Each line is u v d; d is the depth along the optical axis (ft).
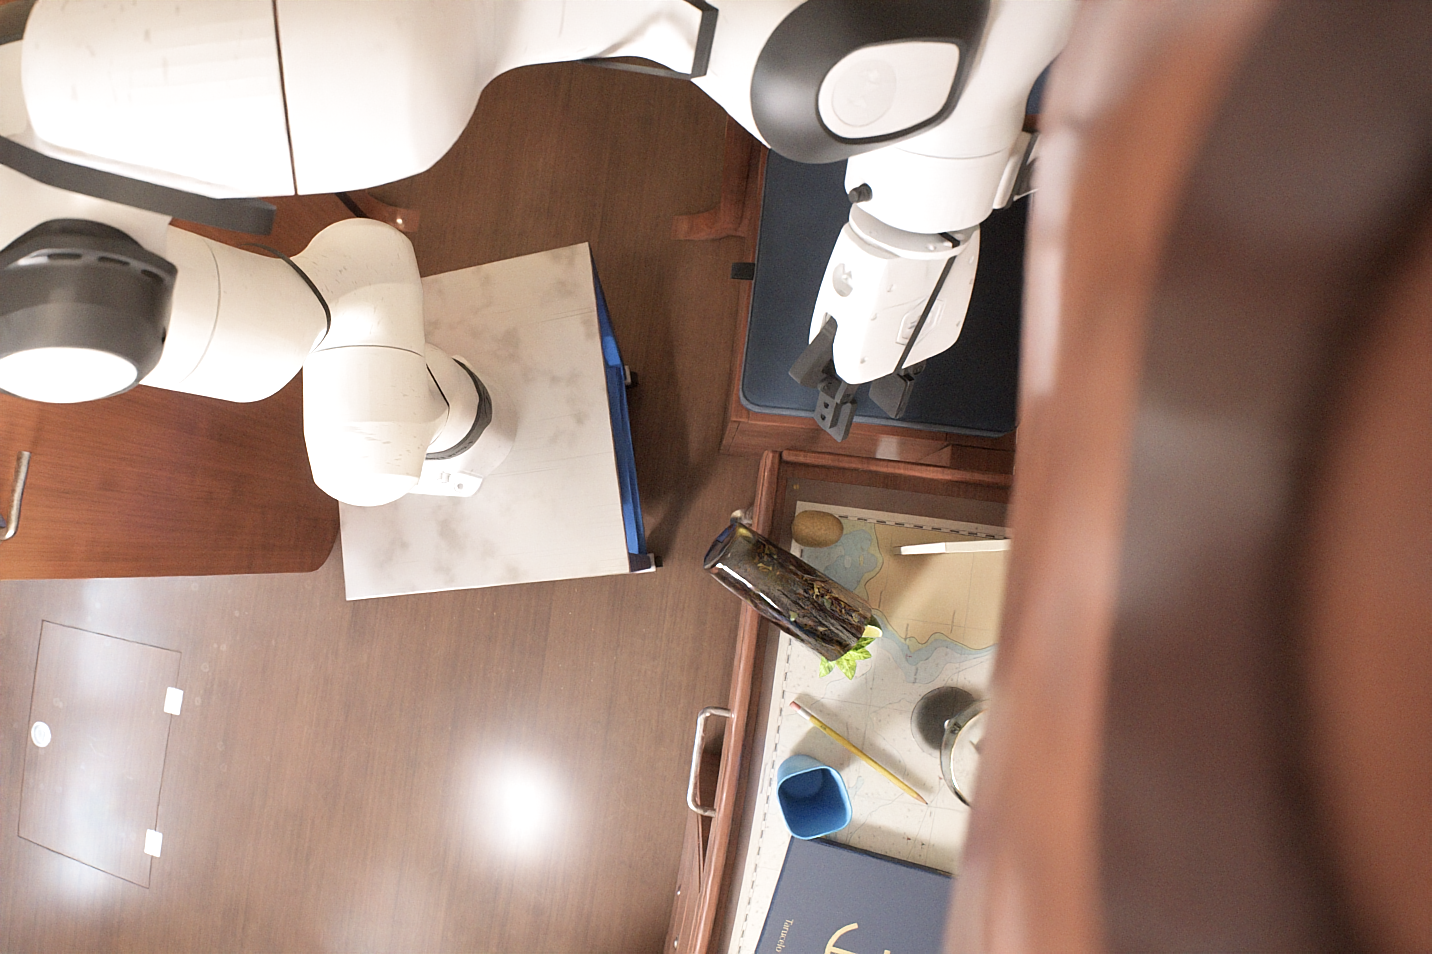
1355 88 0.219
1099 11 0.364
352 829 5.926
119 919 6.448
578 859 5.435
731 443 4.887
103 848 6.549
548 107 6.011
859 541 2.690
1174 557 0.217
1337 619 0.192
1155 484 0.228
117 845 6.510
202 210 1.083
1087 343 0.287
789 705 2.683
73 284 1.106
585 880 5.408
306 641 6.179
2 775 6.934
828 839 2.624
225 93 0.961
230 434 4.572
